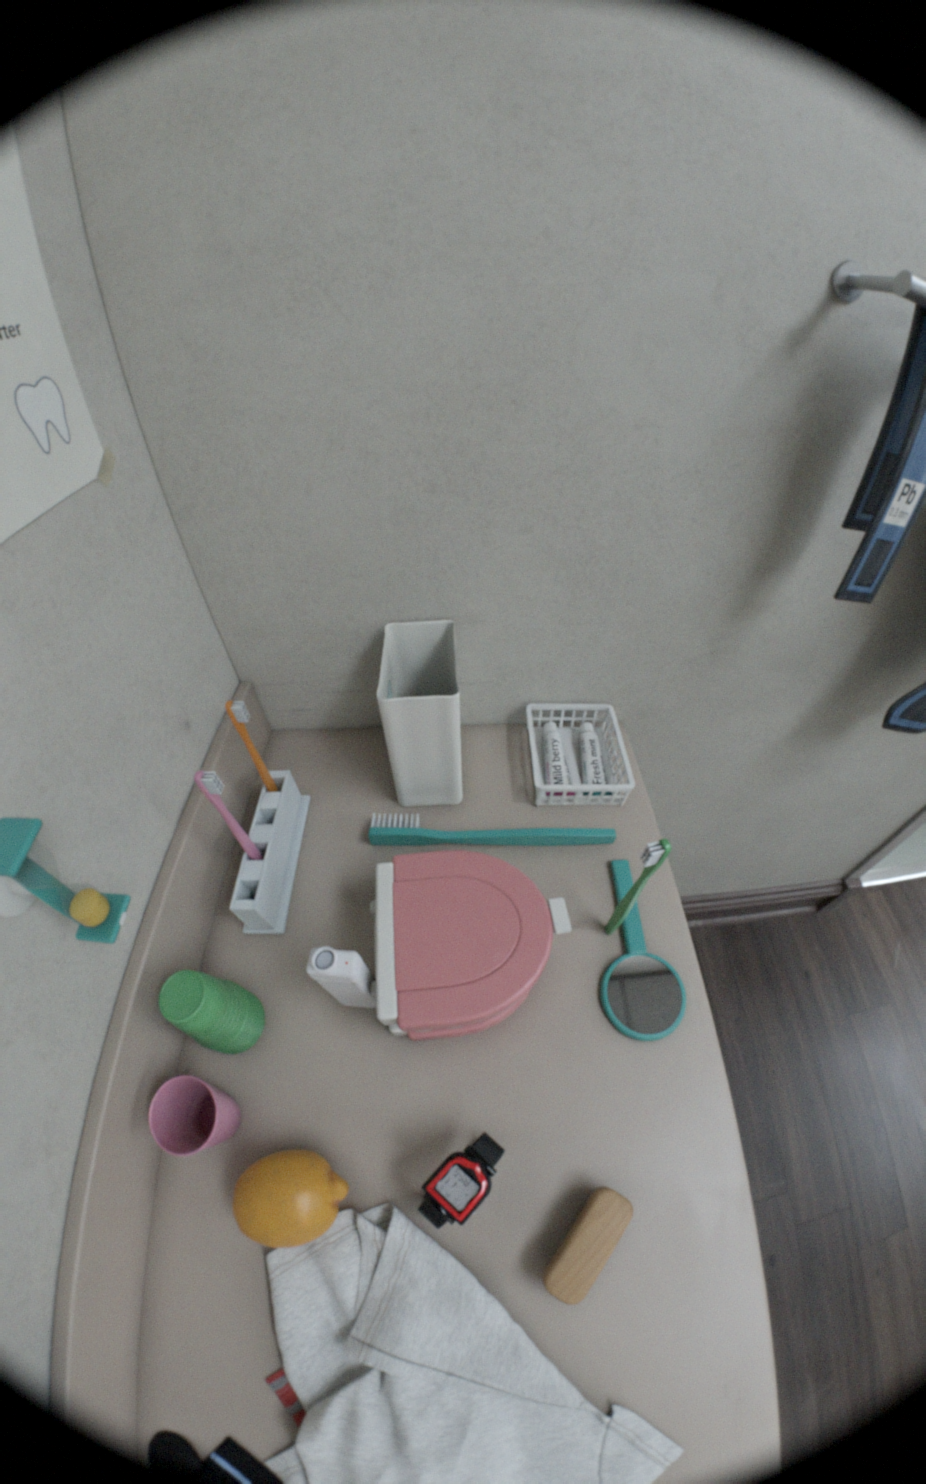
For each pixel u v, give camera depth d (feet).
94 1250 0.695
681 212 0.808
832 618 1.789
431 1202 0.902
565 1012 1.386
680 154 0.693
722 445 1.293
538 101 0.623
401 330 1.063
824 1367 1.693
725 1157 1.064
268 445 1.277
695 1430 0.557
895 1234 2.283
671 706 2.196
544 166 0.749
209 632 1.729
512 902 1.328
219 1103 1.034
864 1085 3.194
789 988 3.893
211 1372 0.665
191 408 1.161
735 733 2.356
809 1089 3.260
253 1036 1.284
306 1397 0.636
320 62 0.521
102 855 1.112
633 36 0.466
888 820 3.210
